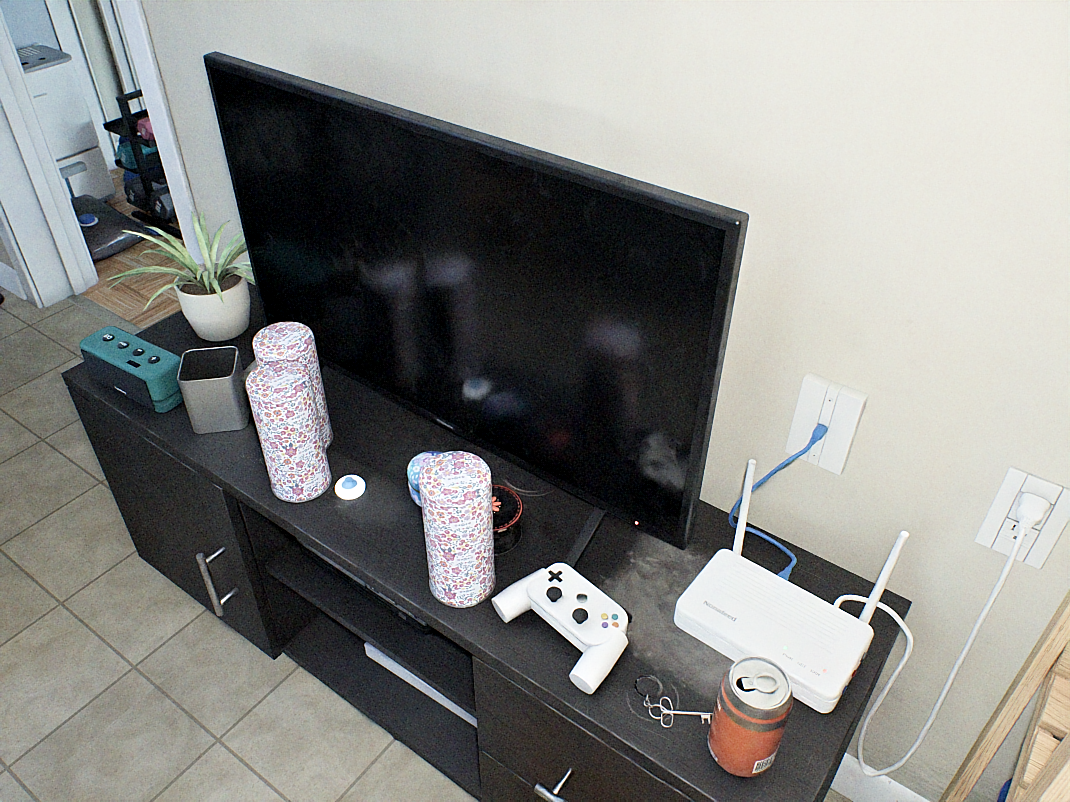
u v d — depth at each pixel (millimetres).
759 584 991
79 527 1771
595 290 884
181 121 1515
